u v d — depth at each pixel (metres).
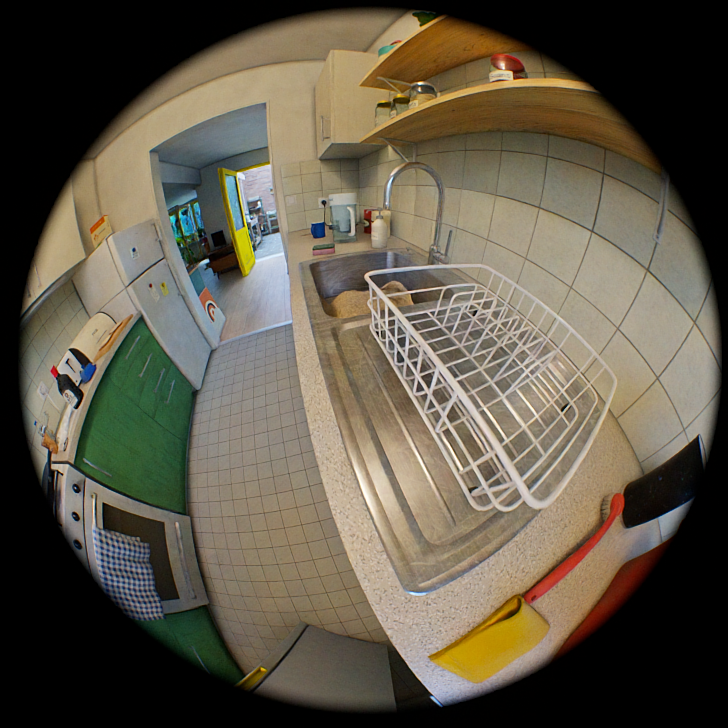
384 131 0.398
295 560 0.629
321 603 0.461
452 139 0.364
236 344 1.735
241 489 0.865
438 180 0.415
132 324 0.593
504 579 0.100
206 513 0.706
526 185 0.269
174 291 1.055
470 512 0.176
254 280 2.846
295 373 1.483
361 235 1.018
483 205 0.429
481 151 0.314
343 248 0.820
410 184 0.688
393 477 0.214
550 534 0.122
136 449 0.471
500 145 0.250
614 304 0.188
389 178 0.389
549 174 0.193
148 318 0.744
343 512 0.183
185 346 1.180
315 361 0.342
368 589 0.117
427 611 0.090
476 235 0.515
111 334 0.446
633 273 0.118
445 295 0.568
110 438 0.316
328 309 0.721
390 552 0.147
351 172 1.083
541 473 0.189
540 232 0.308
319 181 1.068
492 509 0.173
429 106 0.191
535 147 0.172
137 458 0.455
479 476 0.144
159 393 0.799
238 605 0.333
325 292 0.801
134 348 0.618
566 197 0.192
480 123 0.210
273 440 1.107
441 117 0.237
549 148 0.142
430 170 0.386
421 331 0.364
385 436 0.254
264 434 1.130
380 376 0.322
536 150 0.176
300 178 1.002
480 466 0.216
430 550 0.147
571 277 0.277
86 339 0.305
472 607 0.082
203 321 1.465
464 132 0.298
